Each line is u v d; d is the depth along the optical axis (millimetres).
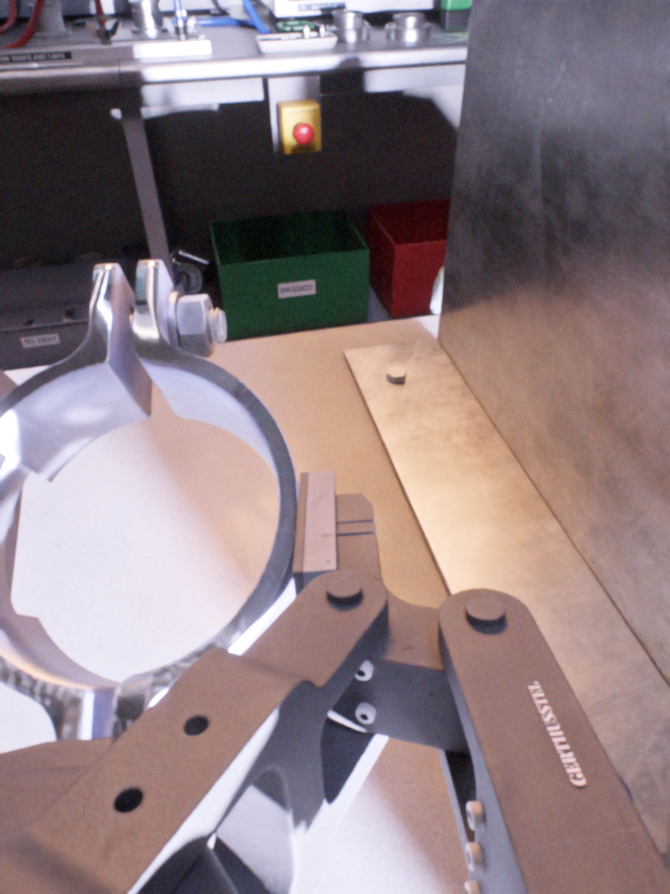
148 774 59
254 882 77
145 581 294
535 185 285
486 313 356
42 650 130
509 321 330
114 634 274
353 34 1297
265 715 64
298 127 1226
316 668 76
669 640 243
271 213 2153
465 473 339
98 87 1190
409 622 90
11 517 146
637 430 242
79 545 311
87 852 52
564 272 273
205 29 1456
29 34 1207
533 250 295
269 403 395
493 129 314
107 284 135
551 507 318
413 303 1837
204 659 72
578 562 293
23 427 132
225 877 59
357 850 211
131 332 145
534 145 280
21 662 115
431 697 84
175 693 67
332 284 1741
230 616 279
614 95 225
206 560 303
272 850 76
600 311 253
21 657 117
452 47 1277
